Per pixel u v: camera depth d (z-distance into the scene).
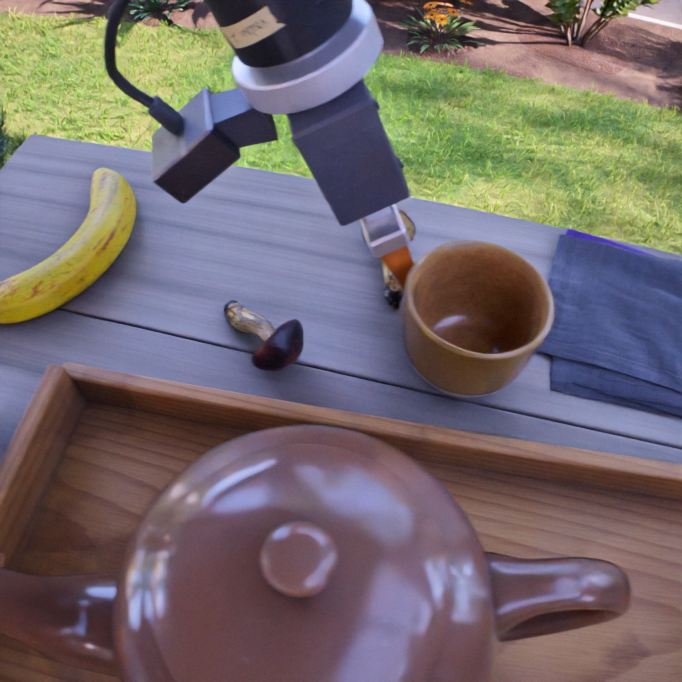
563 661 0.266
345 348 0.373
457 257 0.342
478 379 0.312
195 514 0.178
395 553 0.170
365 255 0.416
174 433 0.329
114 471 0.315
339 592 0.162
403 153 1.653
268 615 0.158
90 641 0.208
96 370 0.323
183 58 1.887
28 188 0.451
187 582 0.165
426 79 1.852
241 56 0.259
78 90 1.786
